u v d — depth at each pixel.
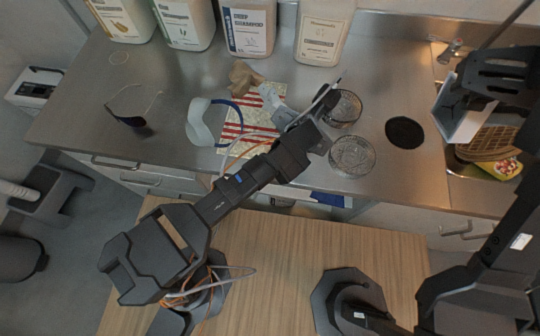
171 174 0.873
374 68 0.818
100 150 0.708
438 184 0.653
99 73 0.826
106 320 0.654
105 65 0.841
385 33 0.858
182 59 0.847
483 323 0.266
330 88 0.489
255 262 0.707
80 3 0.987
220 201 0.354
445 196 0.640
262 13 0.687
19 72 1.392
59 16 1.067
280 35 0.887
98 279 1.393
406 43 0.862
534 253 0.225
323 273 0.693
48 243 1.476
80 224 1.519
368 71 0.813
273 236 0.735
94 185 1.617
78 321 1.312
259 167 0.380
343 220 1.127
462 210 0.625
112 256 0.299
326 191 0.668
